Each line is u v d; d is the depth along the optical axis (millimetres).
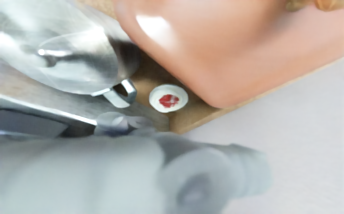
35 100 102
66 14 61
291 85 127
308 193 73
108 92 114
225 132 146
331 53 67
